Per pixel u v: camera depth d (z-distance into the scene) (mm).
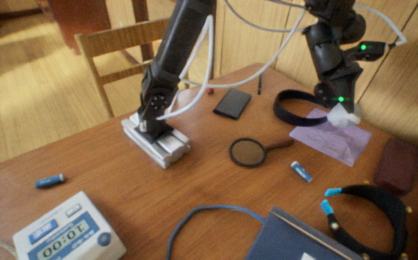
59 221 396
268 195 488
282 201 478
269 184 507
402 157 538
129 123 578
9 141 1553
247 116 668
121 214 452
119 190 489
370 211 467
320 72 485
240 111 665
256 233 431
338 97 447
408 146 564
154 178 512
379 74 621
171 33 395
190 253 404
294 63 821
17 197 473
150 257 398
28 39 2680
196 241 419
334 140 604
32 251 356
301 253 342
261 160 542
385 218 457
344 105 449
